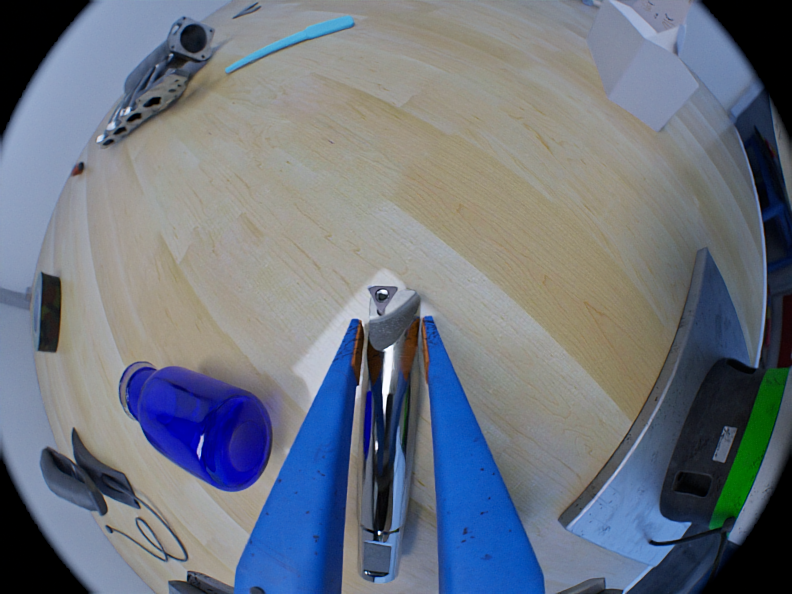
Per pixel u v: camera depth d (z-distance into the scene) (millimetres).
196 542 126
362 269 150
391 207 154
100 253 177
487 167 154
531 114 159
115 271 169
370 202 155
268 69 188
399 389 115
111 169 201
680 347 115
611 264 140
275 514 54
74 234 196
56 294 171
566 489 121
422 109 164
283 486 62
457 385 92
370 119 165
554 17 191
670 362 119
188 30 152
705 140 149
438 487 66
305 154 164
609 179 148
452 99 165
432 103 165
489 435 132
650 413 112
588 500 108
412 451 116
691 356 110
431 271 147
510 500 56
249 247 157
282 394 143
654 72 92
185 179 173
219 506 133
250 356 147
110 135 175
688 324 116
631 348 131
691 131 152
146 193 178
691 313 117
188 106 194
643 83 113
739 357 98
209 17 280
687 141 150
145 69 155
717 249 131
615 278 139
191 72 213
